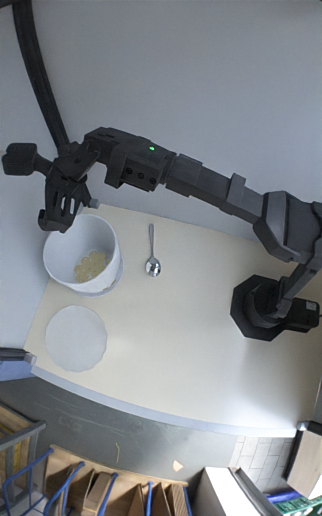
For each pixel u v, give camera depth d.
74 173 0.276
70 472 0.792
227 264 0.702
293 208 0.286
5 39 0.180
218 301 0.654
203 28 0.216
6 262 0.454
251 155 0.434
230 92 0.318
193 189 0.266
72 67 0.316
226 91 0.318
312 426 0.453
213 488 0.711
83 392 0.541
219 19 0.193
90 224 0.605
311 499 0.563
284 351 0.594
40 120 0.414
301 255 0.264
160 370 0.573
